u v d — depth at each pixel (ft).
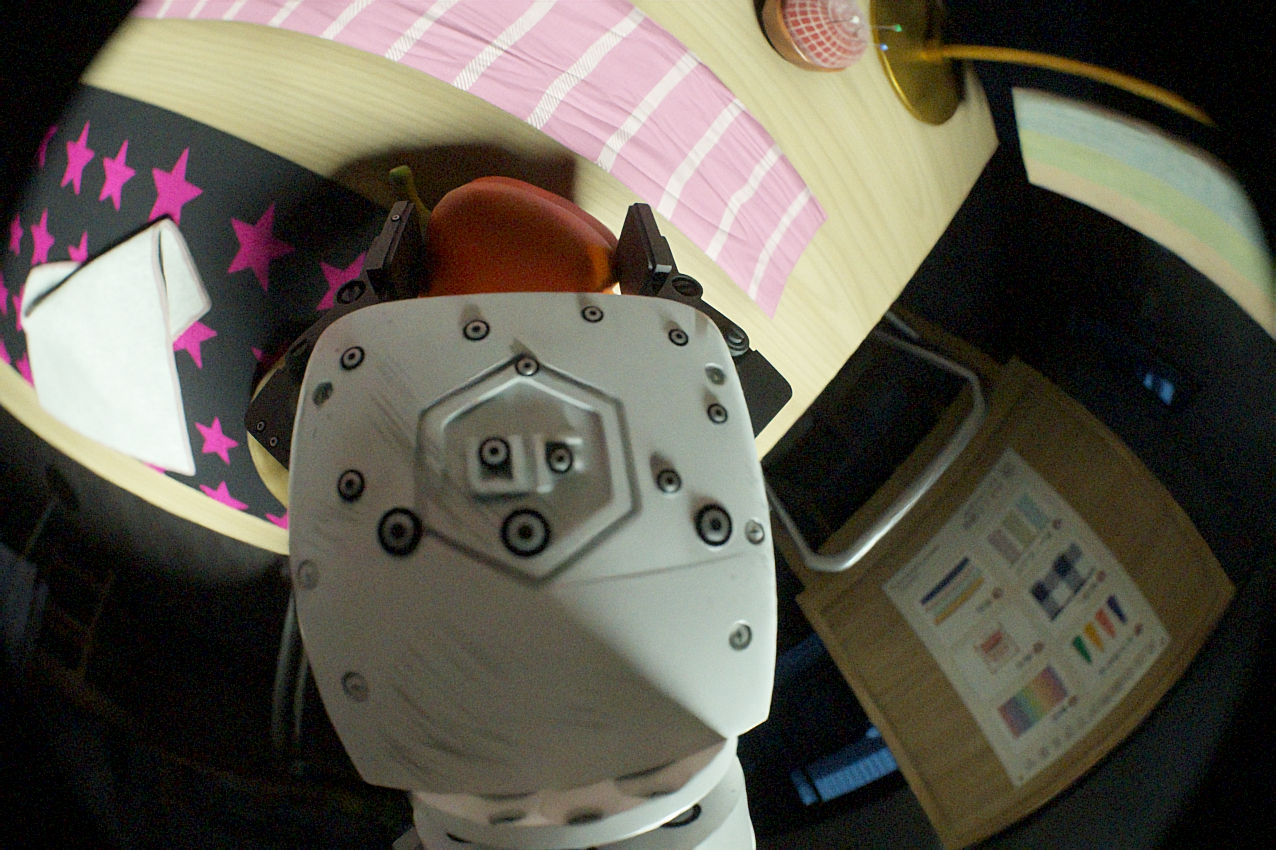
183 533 2.462
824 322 0.870
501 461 0.192
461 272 0.351
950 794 1.103
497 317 0.228
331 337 0.195
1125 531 0.854
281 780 2.902
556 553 0.182
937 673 1.631
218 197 0.251
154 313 0.259
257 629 3.981
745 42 0.386
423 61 0.265
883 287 0.857
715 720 0.174
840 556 1.605
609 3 0.296
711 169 0.537
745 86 0.450
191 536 2.552
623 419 0.225
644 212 0.380
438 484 0.180
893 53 0.384
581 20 0.313
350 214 0.400
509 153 0.443
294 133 0.269
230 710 3.104
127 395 0.277
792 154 0.561
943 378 6.024
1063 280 3.218
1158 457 2.577
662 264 0.347
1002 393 1.797
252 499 0.596
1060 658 0.986
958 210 3.466
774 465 4.042
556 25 0.309
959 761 1.199
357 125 0.316
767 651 0.201
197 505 0.522
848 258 0.763
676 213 0.533
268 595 3.653
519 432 0.206
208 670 3.243
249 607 3.632
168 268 0.247
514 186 0.366
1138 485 0.821
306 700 2.455
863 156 0.587
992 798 0.856
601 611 0.177
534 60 0.335
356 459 0.174
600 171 0.507
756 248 0.651
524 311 0.235
